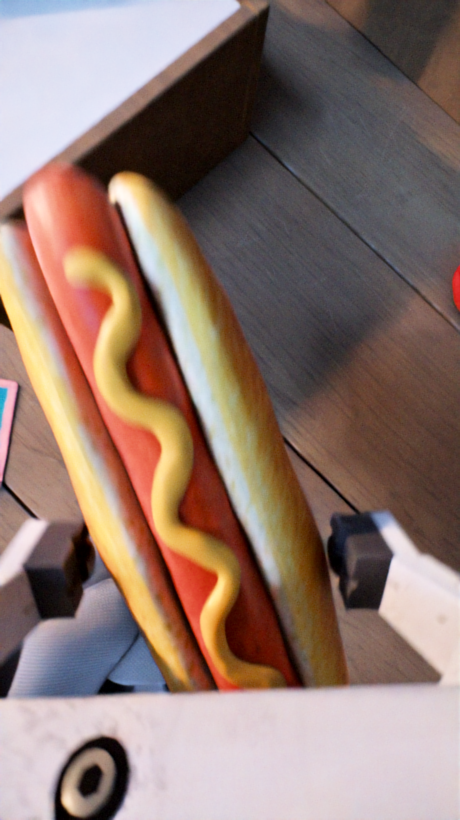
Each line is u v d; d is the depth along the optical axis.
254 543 0.081
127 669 0.210
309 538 0.089
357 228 0.306
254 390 0.085
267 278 0.295
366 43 0.328
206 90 0.228
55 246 0.066
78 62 0.205
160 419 0.069
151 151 0.232
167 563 0.080
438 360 0.297
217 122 0.260
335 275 0.299
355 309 0.297
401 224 0.309
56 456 0.267
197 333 0.074
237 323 0.090
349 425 0.285
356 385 0.289
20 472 0.264
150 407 0.069
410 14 0.292
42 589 0.081
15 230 0.073
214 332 0.077
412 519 0.280
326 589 0.094
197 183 0.301
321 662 0.085
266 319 0.291
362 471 0.282
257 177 0.305
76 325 0.069
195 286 0.076
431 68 0.308
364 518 0.092
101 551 0.084
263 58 0.319
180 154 0.256
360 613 0.269
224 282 0.292
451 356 0.298
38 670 0.176
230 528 0.080
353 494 0.279
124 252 0.071
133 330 0.067
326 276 0.299
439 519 0.281
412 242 0.308
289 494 0.086
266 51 0.320
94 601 0.199
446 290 0.305
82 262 0.063
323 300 0.296
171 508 0.072
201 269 0.079
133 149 0.219
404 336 0.297
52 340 0.073
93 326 0.068
